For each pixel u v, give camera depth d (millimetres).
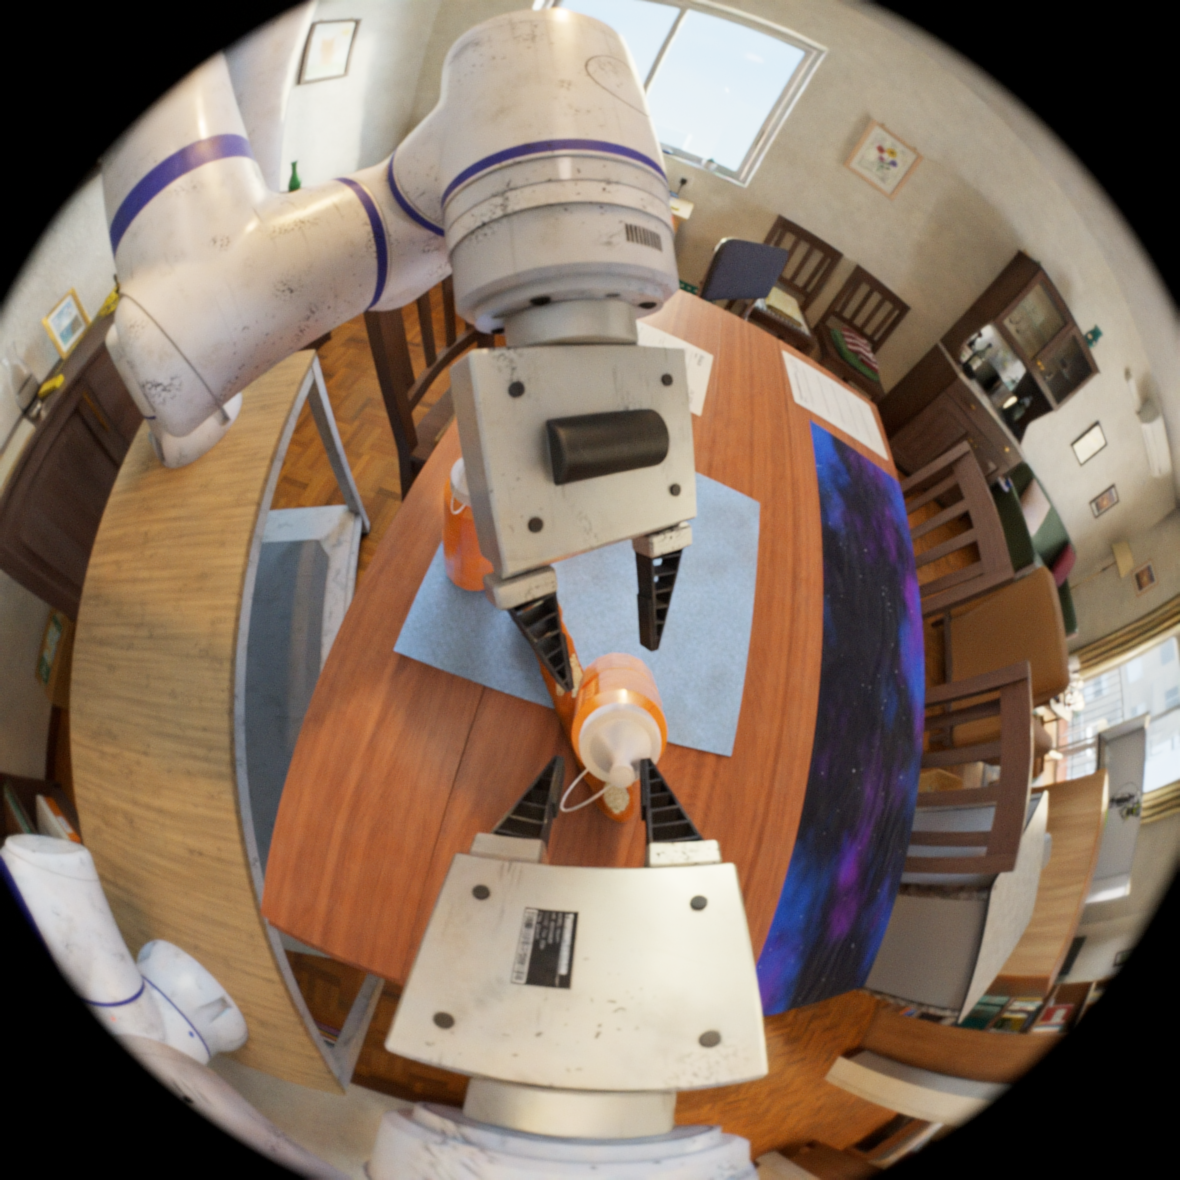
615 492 171
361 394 1352
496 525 149
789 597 526
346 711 343
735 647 471
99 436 432
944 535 2148
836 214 1205
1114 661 1387
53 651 428
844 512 634
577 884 114
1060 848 586
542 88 64
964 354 1407
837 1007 859
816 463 662
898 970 431
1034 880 342
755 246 986
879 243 1231
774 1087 623
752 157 1143
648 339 668
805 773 438
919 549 1951
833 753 457
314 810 297
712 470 573
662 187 105
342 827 299
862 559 604
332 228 112
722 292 1122
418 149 96
